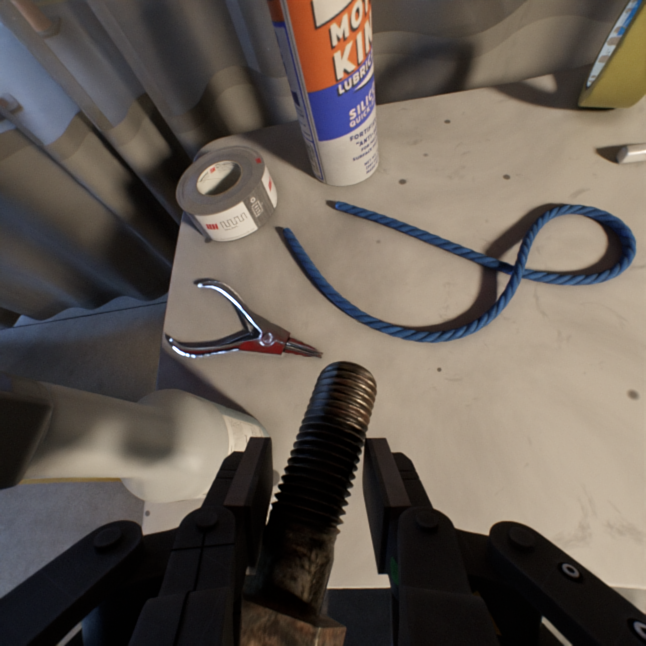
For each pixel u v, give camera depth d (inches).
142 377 46.84
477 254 12.16
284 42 9.83
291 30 9.30
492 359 11.02
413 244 13.26
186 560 2.26
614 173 12.90
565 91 15.13
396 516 2.98
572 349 10.62
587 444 9.48
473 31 64.79
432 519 2.65
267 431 11.47
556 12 20.64
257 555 3.22
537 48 22.31
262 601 3.05
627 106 13.30
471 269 12.41
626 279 11.16
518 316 11.40
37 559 39.47
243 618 2.77
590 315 10.92
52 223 31.97
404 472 3.75
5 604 1.97
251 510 2.98
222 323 13.44
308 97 11.22
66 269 41.41
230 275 14.28
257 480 3.33
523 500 9.26
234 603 2.67
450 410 10.66
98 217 34.25
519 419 10.14
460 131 15.28
